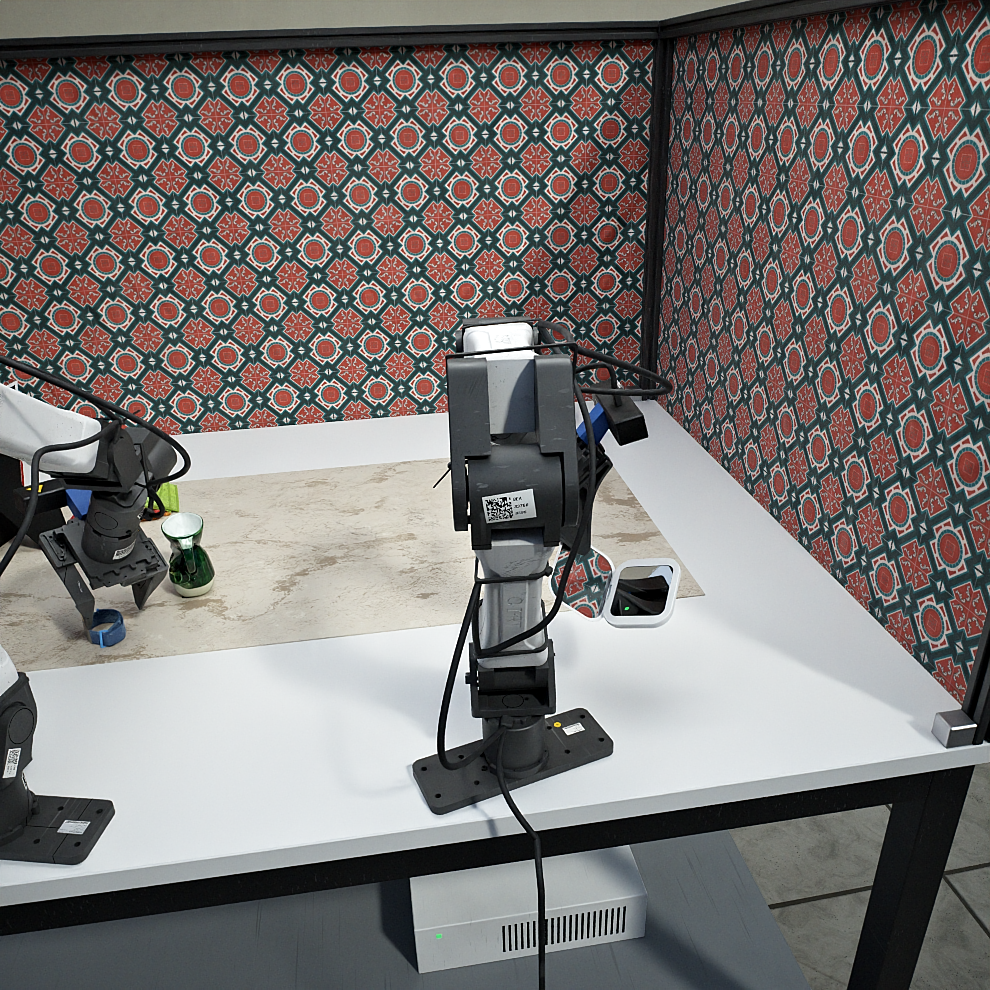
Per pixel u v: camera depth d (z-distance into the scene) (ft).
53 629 3.636
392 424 5.767
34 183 4.945
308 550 4.202
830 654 3.331
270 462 5.237
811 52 3.599
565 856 4.761
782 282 4.053
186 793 2.766
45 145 4.871
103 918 2.613
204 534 4.387
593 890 4.553
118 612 3.620
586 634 3.504
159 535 4.392
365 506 4.627
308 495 4.775
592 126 5.294
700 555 4.057
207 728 3.049
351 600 3.778
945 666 3.110
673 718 3.025
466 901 4.515
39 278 5.169
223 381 5.615
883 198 3.210
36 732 3.053
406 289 5.546
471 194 5.356
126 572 3.299
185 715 3.117
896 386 3.246
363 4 5.448
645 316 5.788
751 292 4.388
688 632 3.494
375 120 5.089
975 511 2.874
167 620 3.675
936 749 2.841
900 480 3.278
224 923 4.824
